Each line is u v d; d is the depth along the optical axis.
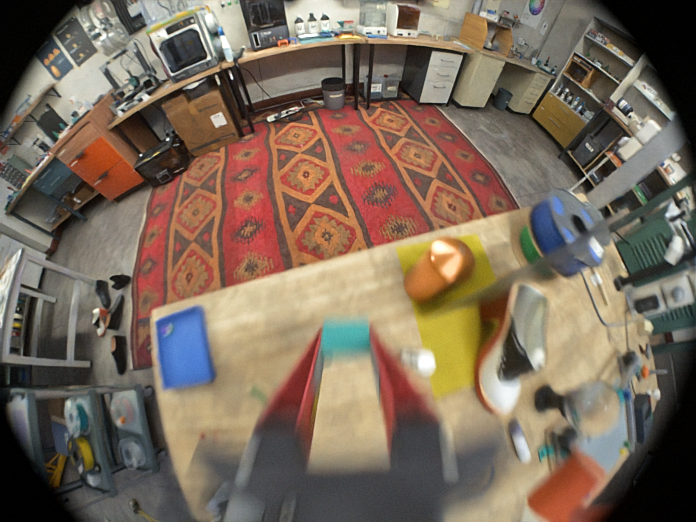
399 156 1.519
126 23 0.549
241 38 1.163
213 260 1.215
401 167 1.469
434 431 0.063
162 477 0.661
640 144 0.202
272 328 0.345
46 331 0.964
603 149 1.150
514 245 0.389
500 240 0.398
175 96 1.122
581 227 0.274
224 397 0.296
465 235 0.404
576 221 0.282
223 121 1.448
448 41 1.285
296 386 0.104
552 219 0.279
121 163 1.203
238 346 0.332
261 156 1.570
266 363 0.322
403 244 0.399
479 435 0.052
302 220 1.300
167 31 0.635
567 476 0.087
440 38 1.314
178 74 0.944
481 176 1.446
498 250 0.389
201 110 1.270
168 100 1.111
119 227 1.398
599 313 0.305
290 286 0.373
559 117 1.531
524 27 1.122
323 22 1.135
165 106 1.102
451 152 1.553
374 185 1.398
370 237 1.244
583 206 0.284
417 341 0.330
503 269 0.372
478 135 1.695
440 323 0.339
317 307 0.357
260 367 0.319
